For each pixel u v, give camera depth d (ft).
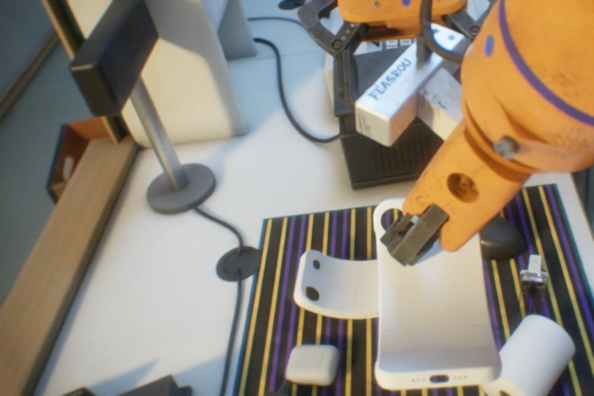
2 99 9.107
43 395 2.442
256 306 2.622
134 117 3.453
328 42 1.717
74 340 2.622
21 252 6.876
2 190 7.762
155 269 2.862
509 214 2.816
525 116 1.038
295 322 2.535
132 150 3.502
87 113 8.833
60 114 8.911
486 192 1.227
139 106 2.891
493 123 1.087
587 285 2.478
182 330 2.585
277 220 2.989
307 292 2.641
